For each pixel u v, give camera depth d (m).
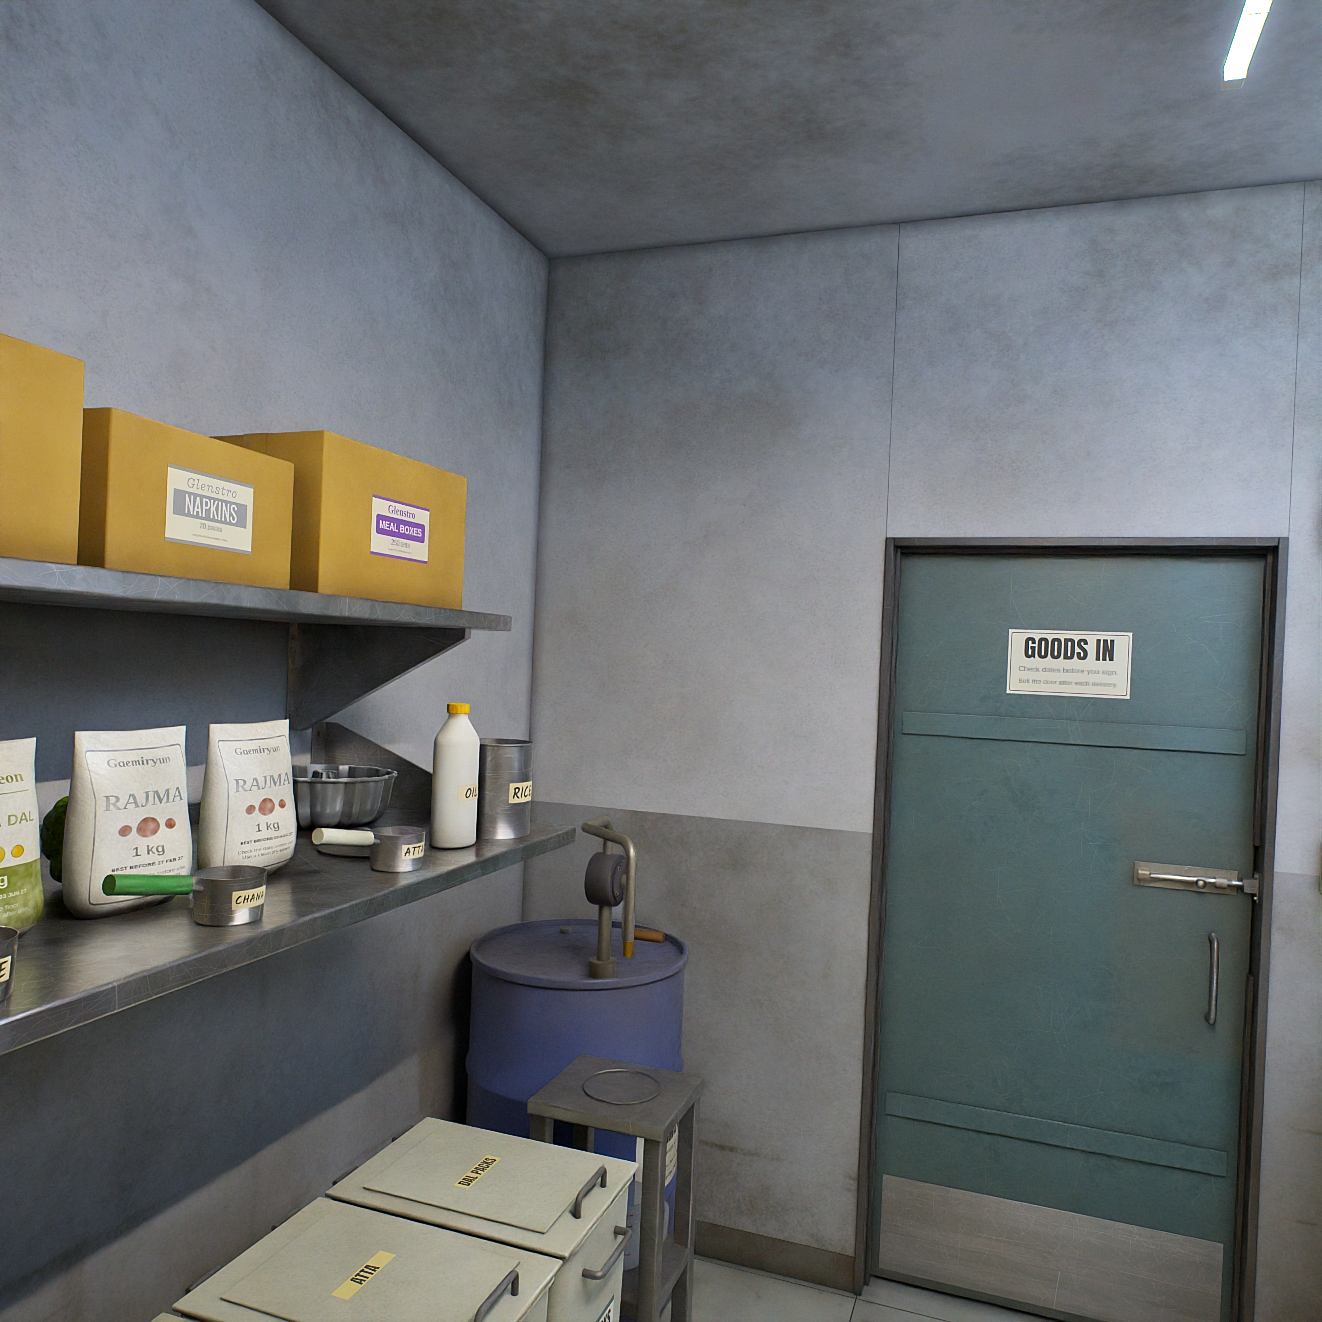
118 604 1.375
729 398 2.847
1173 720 2.535
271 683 1.994
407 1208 1.719
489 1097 2.437
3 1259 1.506
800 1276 2.754
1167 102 2.083
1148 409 2.489
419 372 2.428
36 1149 1.550
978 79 2.031
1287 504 2.388
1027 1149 2.640
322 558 1.564
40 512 1.107
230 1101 1.934
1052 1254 2.616
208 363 1.809
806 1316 2.604
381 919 2.372
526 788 1.828
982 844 2.685
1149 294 2.491
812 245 2.772
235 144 1.847
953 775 2.711
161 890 1.111
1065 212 2.557
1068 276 2.553
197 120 1.762
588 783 2.980
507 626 1.994
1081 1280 2.592
